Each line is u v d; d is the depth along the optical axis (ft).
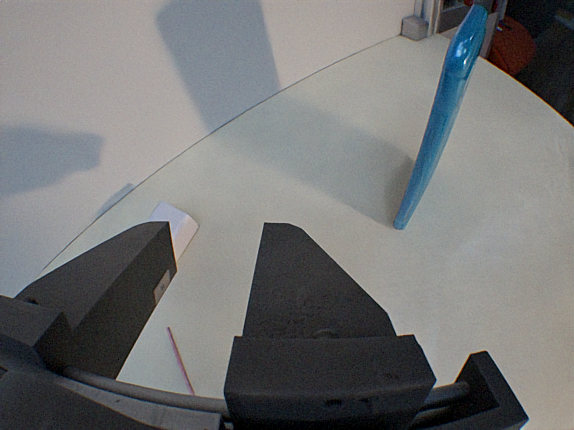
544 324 0.495
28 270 0.724
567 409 0.366
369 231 0.689
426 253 0.641
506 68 2.566
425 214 0.687
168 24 0.567
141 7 0.489
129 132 0.719
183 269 0.709
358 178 0.763
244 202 0.777
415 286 0.610
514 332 0.509
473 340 0.526
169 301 0.673
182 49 0.645
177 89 0.727
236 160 0.851
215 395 0.554
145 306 0.302
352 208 0.724
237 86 0.851
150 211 0.812
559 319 0.488
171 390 0.565
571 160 0.686
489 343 0.514
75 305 0.198
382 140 0.813
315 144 0.837
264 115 0.927
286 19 0.758
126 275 0.264
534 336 0.490
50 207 0.672
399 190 0.729
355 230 0.696
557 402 0.388
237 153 0.863
